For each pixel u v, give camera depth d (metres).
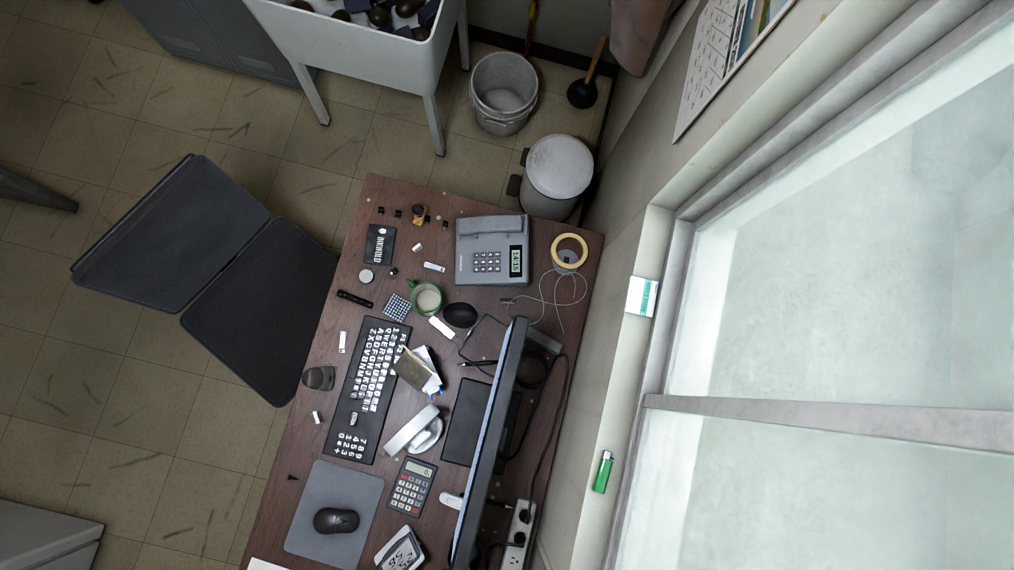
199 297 1.794
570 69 2.533
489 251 1.556
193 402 2.161
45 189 2.081
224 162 2.342
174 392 2.163
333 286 1.554
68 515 2.019
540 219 1.631
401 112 2.438
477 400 1.511
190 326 1.772
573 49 2.415
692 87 1.039
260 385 1.754
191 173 1.426
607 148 2.114
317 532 1.433
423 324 1.552
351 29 1.580
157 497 2.092
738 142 0.878
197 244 1.608
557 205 2.124
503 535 1.467
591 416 1.203
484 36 2.477
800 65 0.677
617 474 1.098
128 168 2.309
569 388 1.567
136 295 1.539
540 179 2.029
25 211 2.249
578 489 1.147
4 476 2.069
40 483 2.073
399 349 1.515
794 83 0.711
